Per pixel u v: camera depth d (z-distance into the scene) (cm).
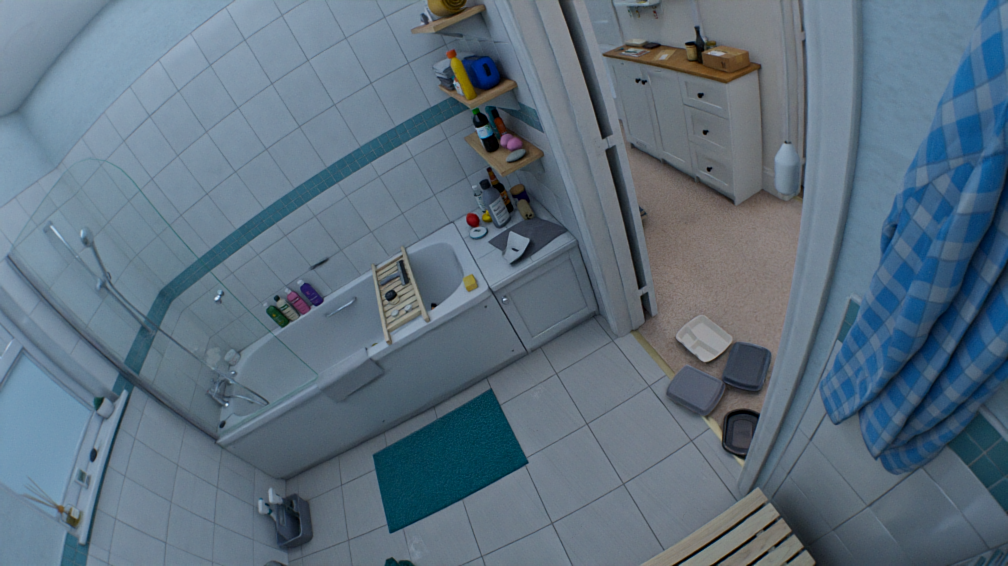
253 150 169.7
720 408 154.4
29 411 83.5
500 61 137.2
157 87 133.4
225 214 180.1
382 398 193.6
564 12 114.3
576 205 150.8
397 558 156.3
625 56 250.8
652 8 229.3
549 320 204.3
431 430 201.4
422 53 174.5
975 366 21.7
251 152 169.8
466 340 191.1
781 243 199.1
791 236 199.2
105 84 119.7
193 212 172.1
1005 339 17.8
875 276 35.6
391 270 216.5
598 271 173.2
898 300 32.9
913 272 29.4
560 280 191.8
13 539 46.3
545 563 136.5
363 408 193.1
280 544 167.9
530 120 146.3
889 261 32.4
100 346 122.3
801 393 68.6
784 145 28.6
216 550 131.1
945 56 18.6
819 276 49.0
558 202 175.5
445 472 180.9
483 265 190.5
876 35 24.5
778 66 166.8
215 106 150.9
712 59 187.6
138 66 124.1
